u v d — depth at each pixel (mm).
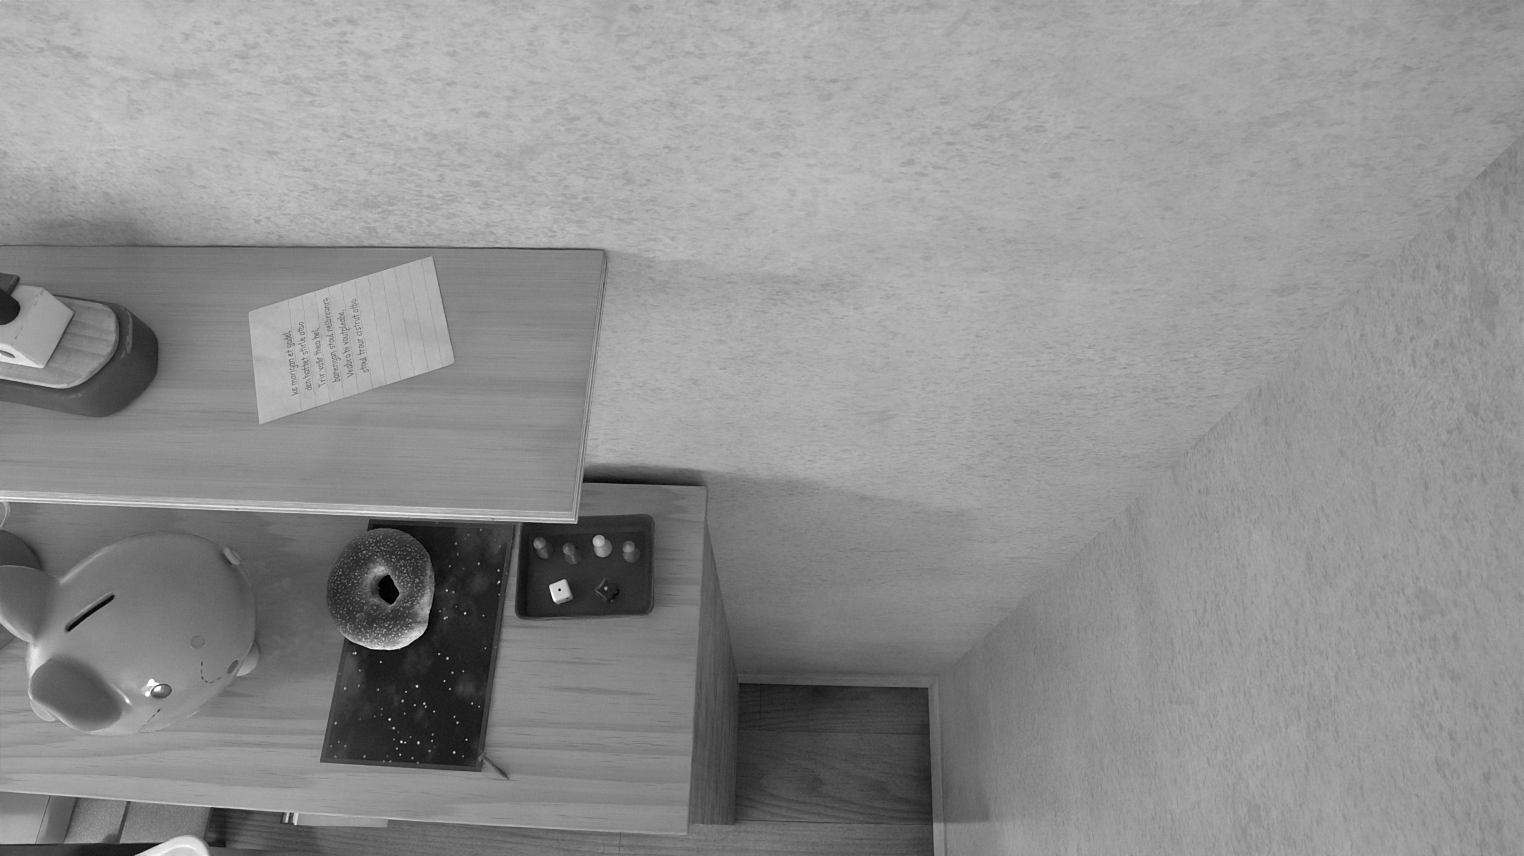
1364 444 523
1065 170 448
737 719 1884
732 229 503
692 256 528
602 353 640
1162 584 805
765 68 395
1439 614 456
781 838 1820
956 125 423
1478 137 411
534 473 463
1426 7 347
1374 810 500
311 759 727
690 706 744
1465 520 440
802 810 1843
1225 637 685
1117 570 916
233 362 494
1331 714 545
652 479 865
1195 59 379
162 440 473
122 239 526
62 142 447
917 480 845
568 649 766
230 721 740
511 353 494
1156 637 813
